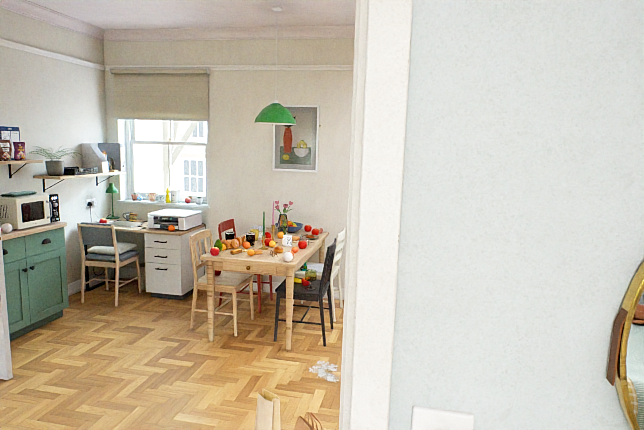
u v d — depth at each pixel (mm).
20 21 4063
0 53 3889
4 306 3066
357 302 634
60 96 4574
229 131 4999
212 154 5076
